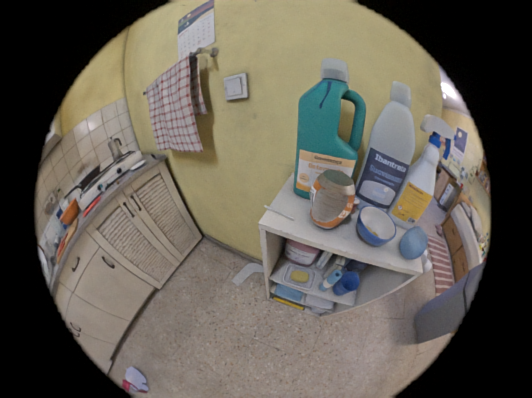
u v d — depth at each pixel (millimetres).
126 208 542
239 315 780
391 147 165
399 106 113
